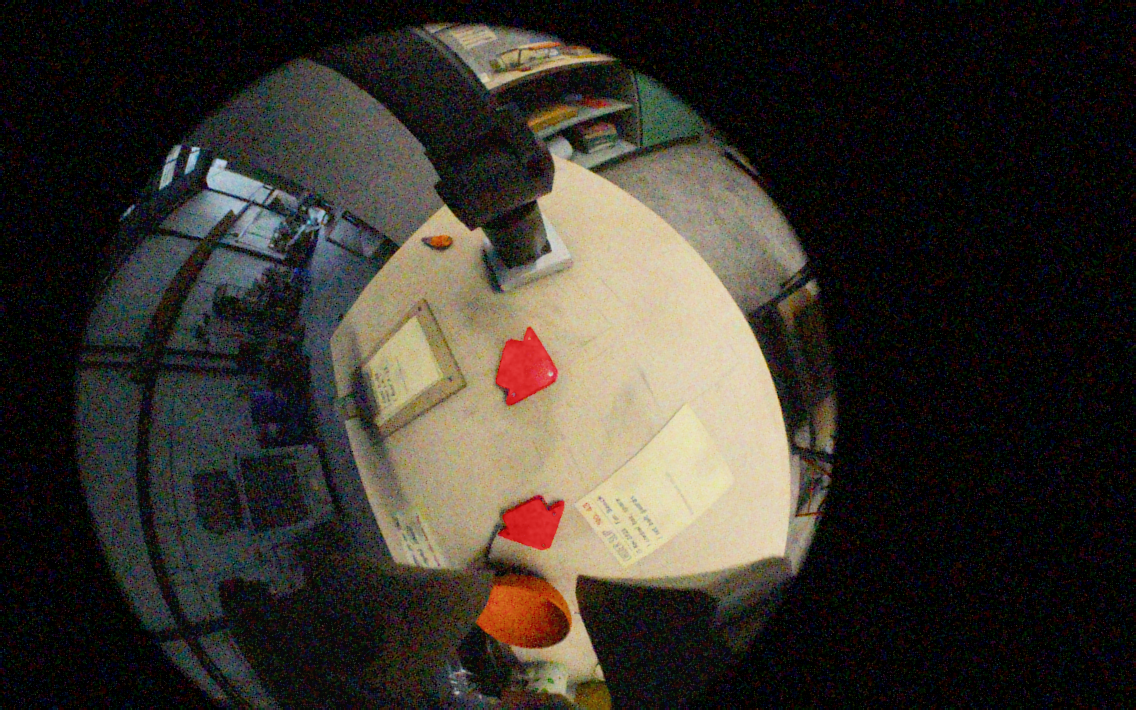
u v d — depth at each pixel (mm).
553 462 182
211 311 2535
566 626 118
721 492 81
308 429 2703
